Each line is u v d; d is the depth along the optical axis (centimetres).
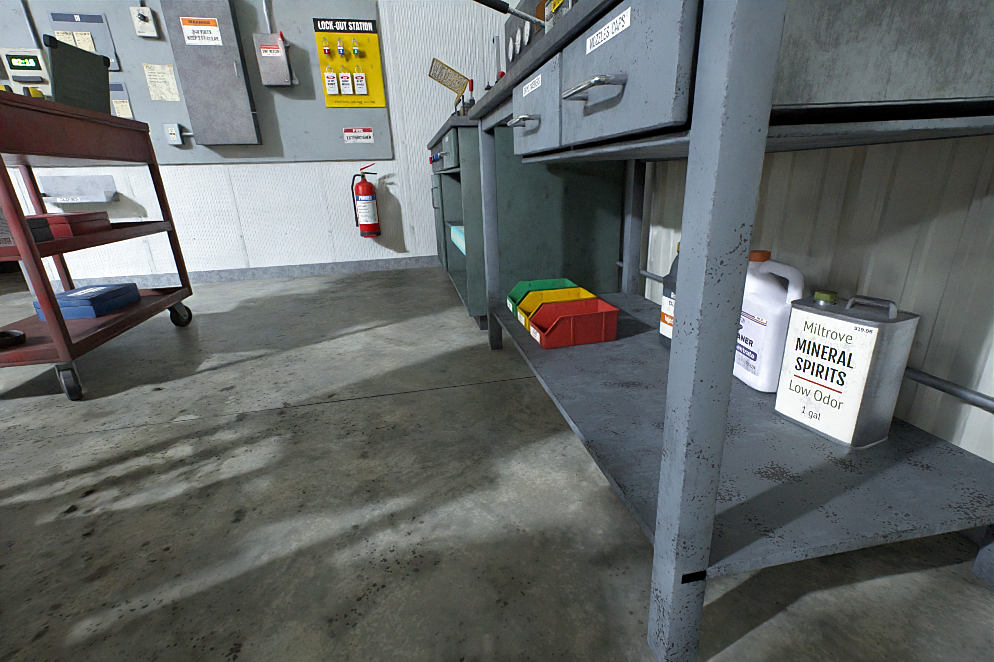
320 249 348.0
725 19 40.9
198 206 323.7
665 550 60.8
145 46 290.4
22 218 138.5
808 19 47.6
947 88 53.2
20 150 141.2
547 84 82.6
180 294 224.5
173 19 280.1
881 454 82.2
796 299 97.5
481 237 195.3
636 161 175.2
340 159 330.4
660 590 63.5
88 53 182.7
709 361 50.3
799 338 88.7
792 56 48.5
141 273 329.6
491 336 185.4
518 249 200.1
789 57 48.5
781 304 98.5
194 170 316.7
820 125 49.8
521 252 200.8
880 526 66.4
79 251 318.4
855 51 49.7
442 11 316.9
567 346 137.7
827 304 87.4
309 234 343.3
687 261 49.5
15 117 140.8
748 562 61.5
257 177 325.2
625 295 191.2
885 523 66.9
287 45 292.5
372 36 311.1
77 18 280.5
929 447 83.8
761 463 80.7
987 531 77.1
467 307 212.8
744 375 109.0
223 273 339.6
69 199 296.2
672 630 62.6
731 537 65.1
